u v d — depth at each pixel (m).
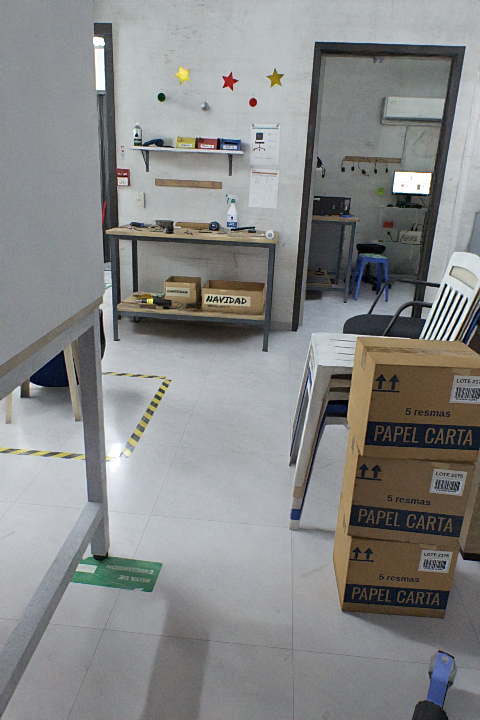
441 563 1.466
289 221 4.052
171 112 3.865
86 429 1.536
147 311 3.778
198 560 1.716
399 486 1.394
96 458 1.567
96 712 1.221
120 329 4.156
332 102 6.167
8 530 1.814
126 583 1.606
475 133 3.706
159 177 4.025
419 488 1.388
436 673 1.195
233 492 2.093
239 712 1.237
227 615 1.507
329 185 6.474
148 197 4.082
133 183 4.056
